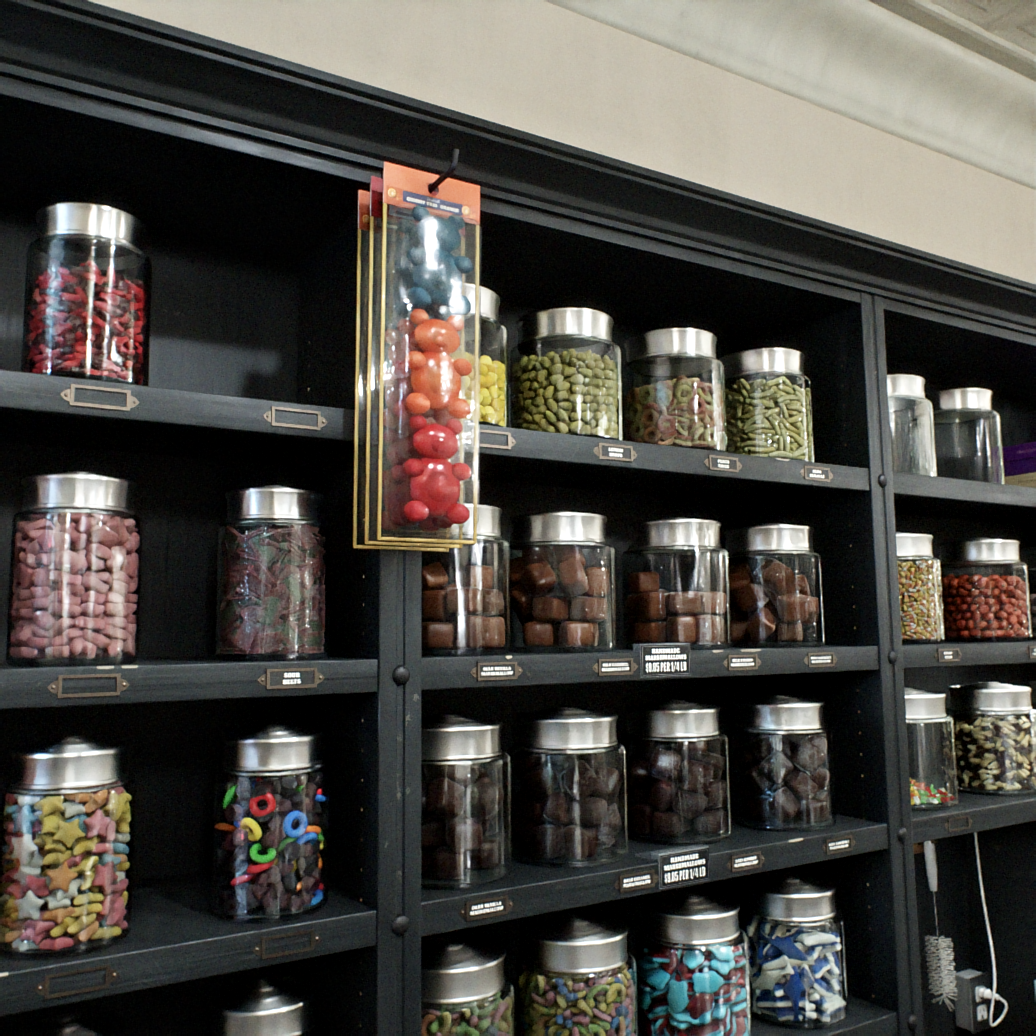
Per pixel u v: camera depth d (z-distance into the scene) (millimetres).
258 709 1424
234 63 1115
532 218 1385
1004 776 1895
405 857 1184
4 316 1304
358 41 1634
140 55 1078
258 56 1123
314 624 1190
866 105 2293
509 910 1254
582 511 1763
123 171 1217
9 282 1311
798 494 1841
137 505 1367
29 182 1245
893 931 1619
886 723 1658
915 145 2415
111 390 1066
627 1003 1360
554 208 1395
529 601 1449
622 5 1921
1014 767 1893
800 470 1619
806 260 1650
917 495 1772
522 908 1264
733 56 2083
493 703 1627
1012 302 1925
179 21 1478
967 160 2504
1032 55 2333
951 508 2123
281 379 1495
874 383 1735
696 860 1417
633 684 1782
